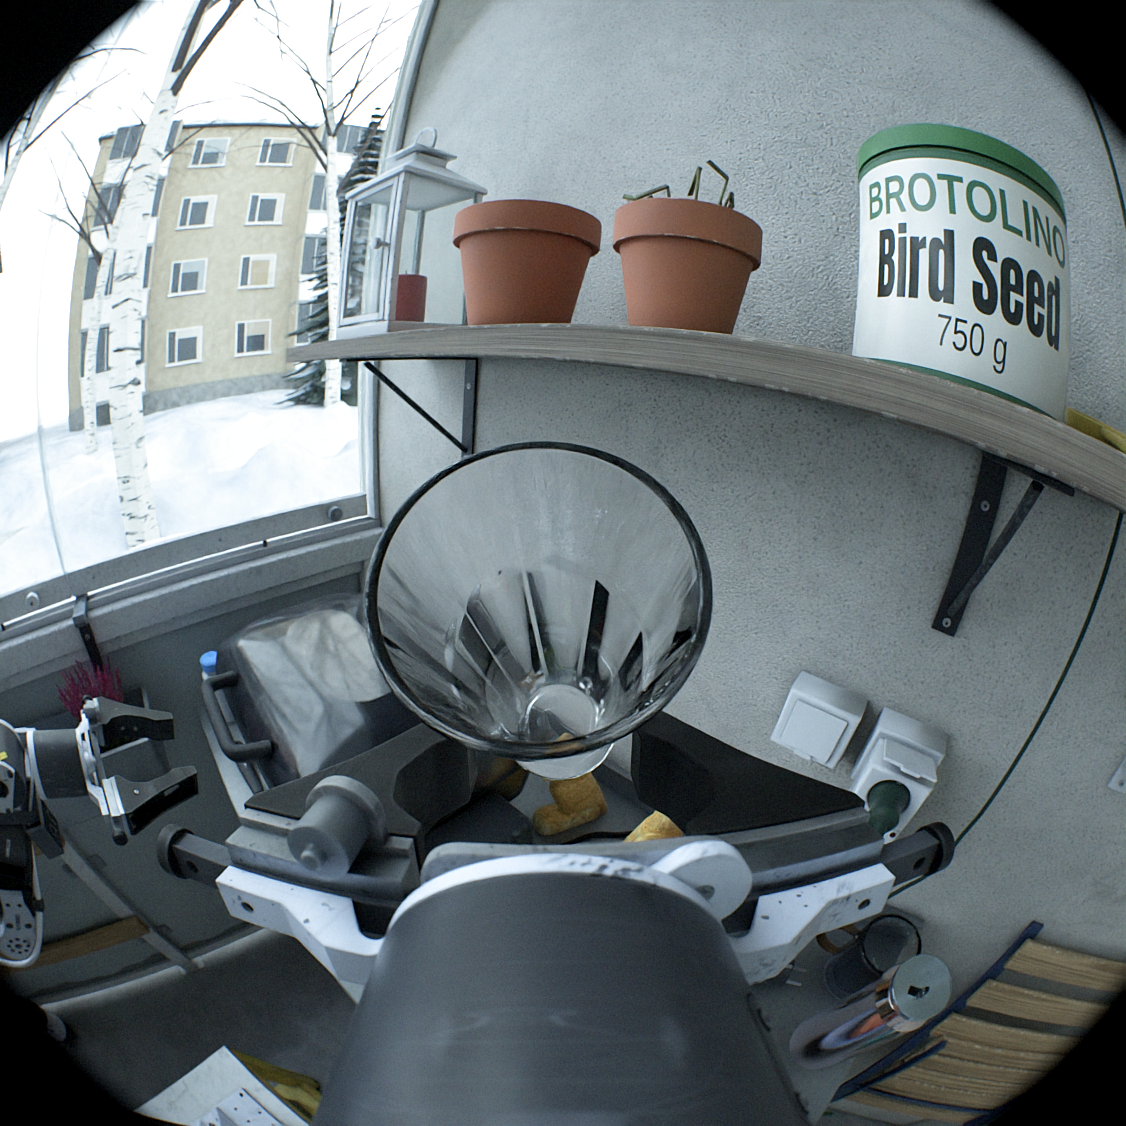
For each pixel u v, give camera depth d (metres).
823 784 0.095
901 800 0.279
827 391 0.153
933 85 0.150
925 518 0.306
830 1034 0.207
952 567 0.295
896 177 0.124
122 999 0.419
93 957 0.405
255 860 0.068
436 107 0.520
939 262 0.123
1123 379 0.146
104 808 0.192
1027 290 0.101
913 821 0.345
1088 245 0.126
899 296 0.147
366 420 0.819
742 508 0.417
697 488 0.443
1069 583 0.220
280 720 0.401
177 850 0.066
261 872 0.068
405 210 0.372
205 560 0.657
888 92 0.184
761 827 0.083
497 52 0.411
